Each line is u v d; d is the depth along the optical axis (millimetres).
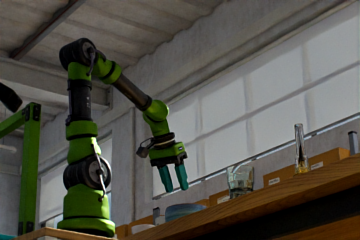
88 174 1631
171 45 6840
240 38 5903
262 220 1696
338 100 5040
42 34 6571
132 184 6824
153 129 1975
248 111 5822
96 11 6369
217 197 5152
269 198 1593
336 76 5104
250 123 5770
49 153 8428
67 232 1270
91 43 1777
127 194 6916
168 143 1970
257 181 5439
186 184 2000
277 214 1659
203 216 1772
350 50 5045
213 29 6332
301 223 1591
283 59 5608
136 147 6964
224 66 6137
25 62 7084
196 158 6263
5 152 9068
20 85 6996
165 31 6768
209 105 6272
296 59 5485
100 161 1667
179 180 1986
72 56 1742
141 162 6833
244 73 5969
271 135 5536
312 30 5407
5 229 8738
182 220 1839
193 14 6487
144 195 6669
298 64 5455
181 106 6622
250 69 5915
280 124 5479
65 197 1633
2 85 2108
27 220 1768
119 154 7200
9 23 6506
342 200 1508
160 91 6782
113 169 7234
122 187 7019
